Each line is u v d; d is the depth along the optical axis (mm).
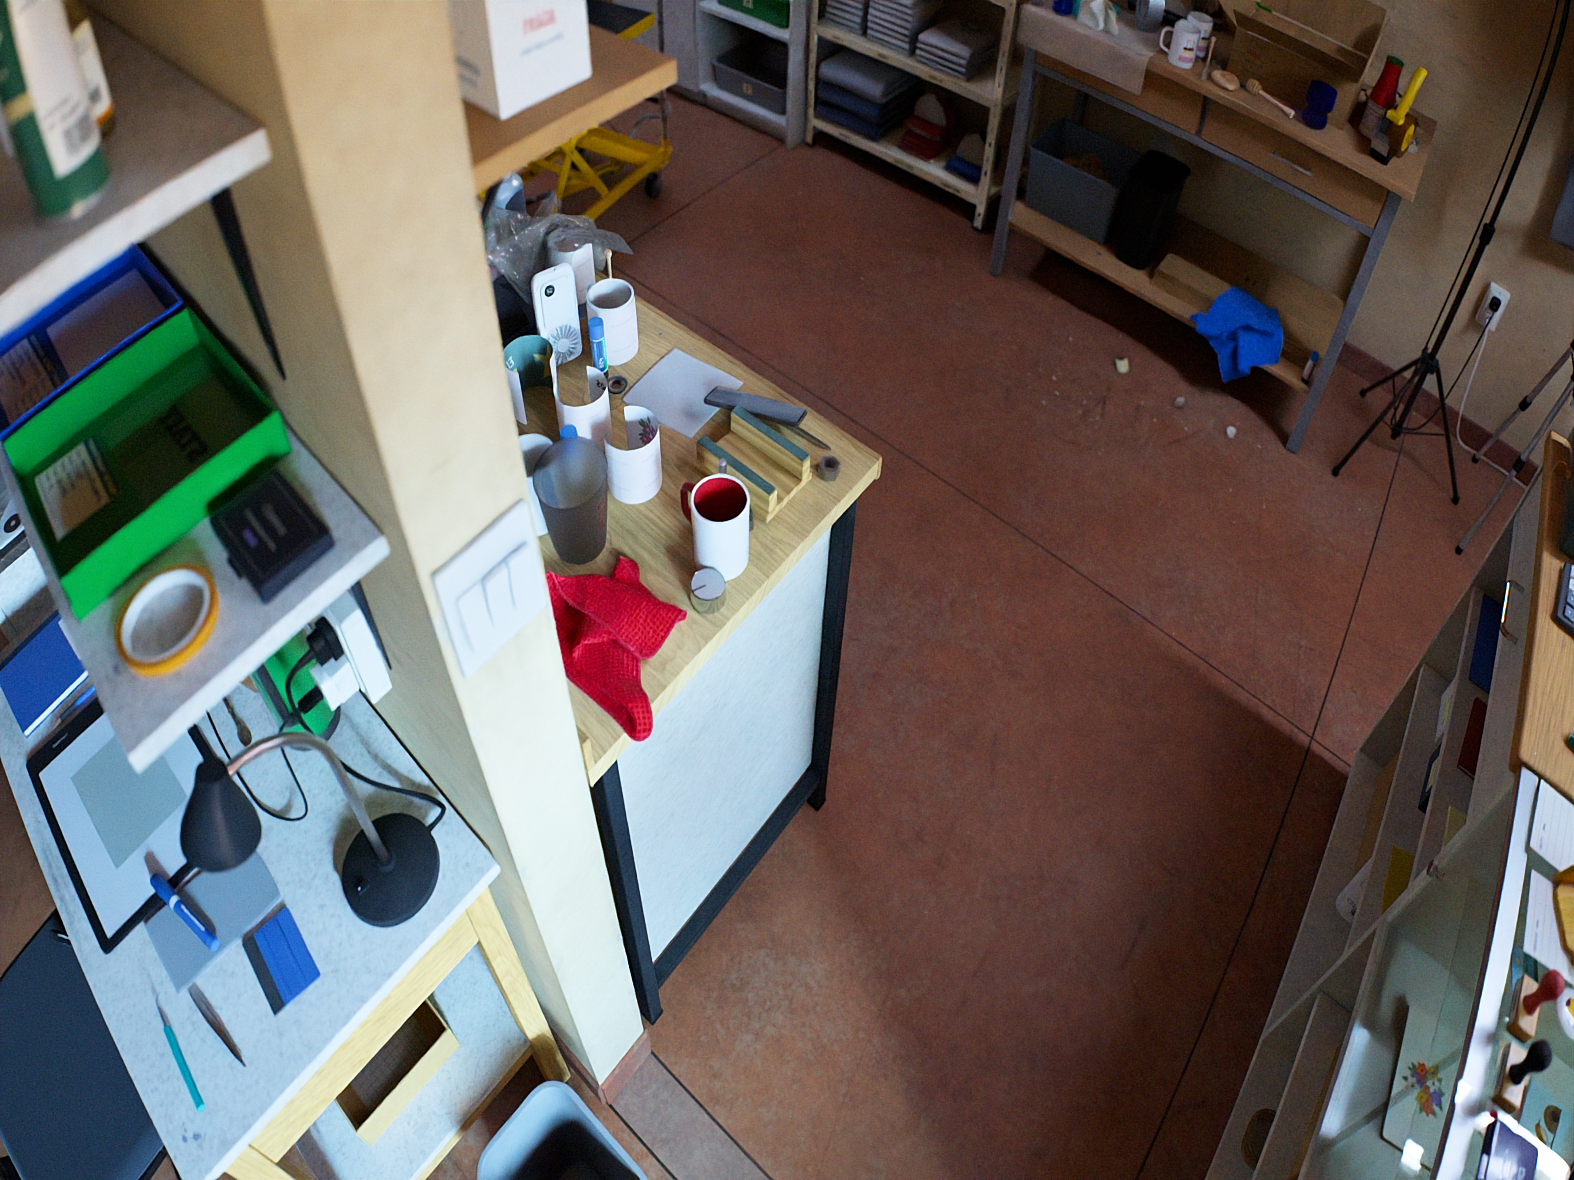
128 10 625
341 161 524
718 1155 1617
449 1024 1484
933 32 3281
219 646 672
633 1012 1580
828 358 2987
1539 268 2456
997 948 1866
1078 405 2897
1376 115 2268
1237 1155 1519
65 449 798
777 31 3564
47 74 412
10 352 893
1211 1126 1643
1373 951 1279
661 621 1210
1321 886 1834
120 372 830
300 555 706
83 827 1083
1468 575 2527
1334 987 1446
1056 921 1902
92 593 679
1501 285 2576
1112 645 2338
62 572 706
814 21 3503
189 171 487
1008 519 2589
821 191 3626
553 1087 1390
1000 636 2346
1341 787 2094
